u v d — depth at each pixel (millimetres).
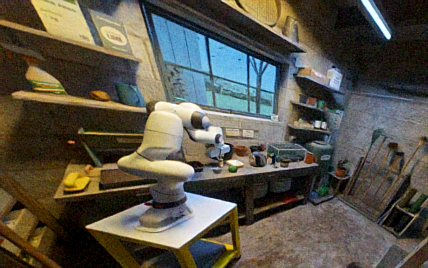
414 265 378
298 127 1872
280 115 1881
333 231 1981
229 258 1179
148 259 1199
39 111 829
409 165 2153
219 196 1807
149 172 624
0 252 686
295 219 2014
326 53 1758
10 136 814
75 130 935
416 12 1200
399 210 2190
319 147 2104
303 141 2292
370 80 2202
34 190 956
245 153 1634
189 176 691
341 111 2484
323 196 2587
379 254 1815
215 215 880
